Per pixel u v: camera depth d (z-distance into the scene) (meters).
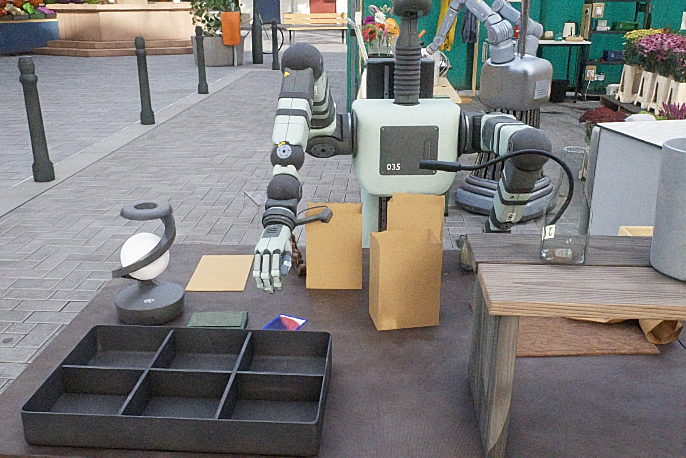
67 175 5.113
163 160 5.562
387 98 1.761
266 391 0.967
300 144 1.293
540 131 1.364
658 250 0.820
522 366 1.067
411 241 1.217
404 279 1.158
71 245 3.687
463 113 1.646
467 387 1.011
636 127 2.358
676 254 0.795
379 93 1.765
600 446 0.879
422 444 0.884
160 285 1.279
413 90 1.625
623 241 0.932
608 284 0.795
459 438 0.895
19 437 0.900
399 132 1.608
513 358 0.790
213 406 0.959
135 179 4.998
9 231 3.910
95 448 0.878
